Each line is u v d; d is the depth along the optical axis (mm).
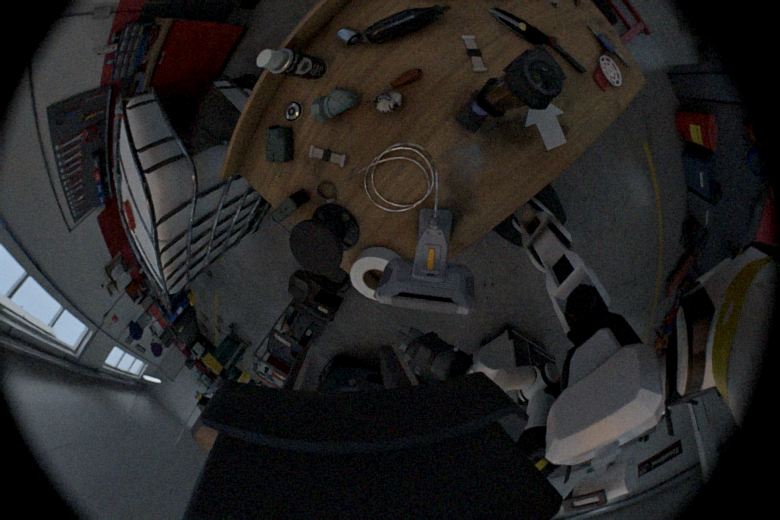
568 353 317
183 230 713
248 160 569
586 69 155
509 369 445
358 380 2040
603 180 822
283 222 1788
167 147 443
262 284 2406
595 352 224
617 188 776
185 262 896
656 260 724
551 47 174
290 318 2036
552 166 362
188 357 5199
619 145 596
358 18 271
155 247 493
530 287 1479
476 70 298
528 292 1508
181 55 431
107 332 1091
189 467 1177
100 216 676
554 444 159
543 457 182
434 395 55
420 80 355
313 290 2162
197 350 5419
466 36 247
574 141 300
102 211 696
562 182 994
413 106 395
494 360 429
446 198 495
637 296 1023
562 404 217
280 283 2272
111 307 1249
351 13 260
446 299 332
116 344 1383
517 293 1545
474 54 273
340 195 564
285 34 827
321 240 502
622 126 490
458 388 57
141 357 2519
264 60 222
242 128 443
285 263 2065
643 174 542
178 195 525
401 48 314
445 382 61
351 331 2380
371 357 2605
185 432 2813
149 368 3150
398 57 330
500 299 1623
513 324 1729
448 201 497
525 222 897
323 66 353
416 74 332
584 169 868
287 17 713
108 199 774
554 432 180
